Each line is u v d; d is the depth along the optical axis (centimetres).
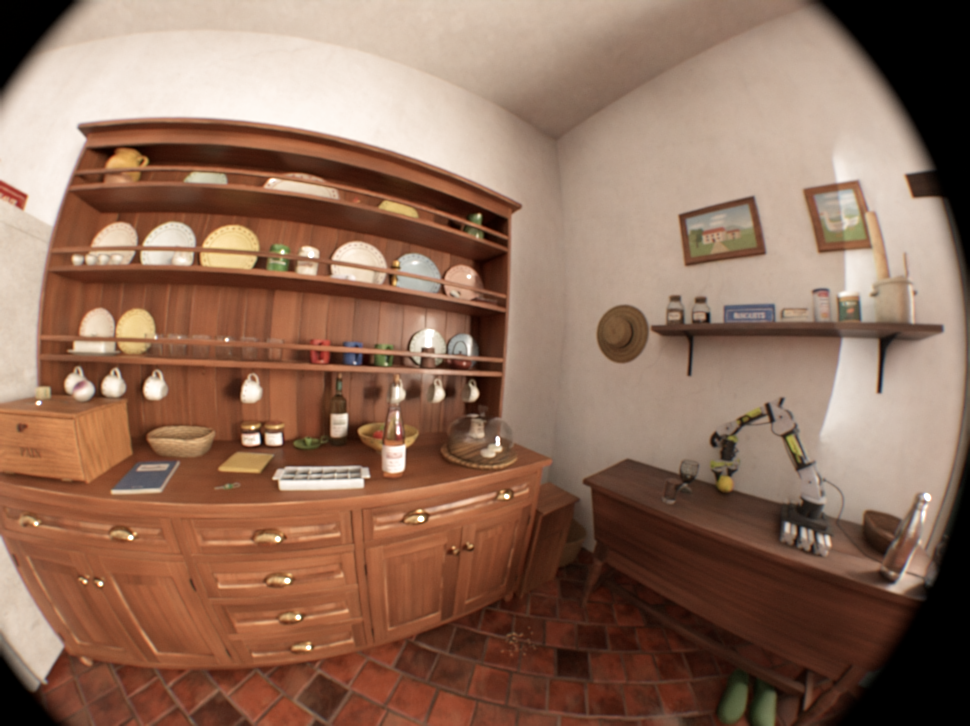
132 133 36.3
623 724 34.5
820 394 47.0
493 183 141.4
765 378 69.0
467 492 84.5
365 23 70.6
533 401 169.2
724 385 86.2
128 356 55.7
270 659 51.3
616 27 59.4
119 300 59.0
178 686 29.5
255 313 89.7
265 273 72.9
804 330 47.2
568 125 150.3
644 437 122.7
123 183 40.6
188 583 41.7
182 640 37.1
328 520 62.6
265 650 51.0
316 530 61.1
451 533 82.9
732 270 79.7
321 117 89.6
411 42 86.7
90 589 23.6
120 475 41.0
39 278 30.1
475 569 91.1
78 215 36.1
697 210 88.5
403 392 107.1
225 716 28.3
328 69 84.3
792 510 40.1
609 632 78.1
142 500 36.6
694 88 66.8
